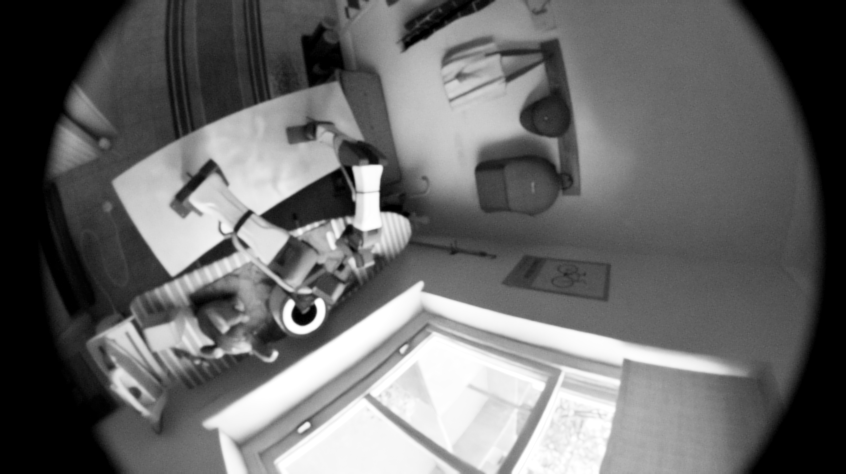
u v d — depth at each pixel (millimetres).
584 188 999
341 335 764
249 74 1162
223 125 583
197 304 549
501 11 860
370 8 1293
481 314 841
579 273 890
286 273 350
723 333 376
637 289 691
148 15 496
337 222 937
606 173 906
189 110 931
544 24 769
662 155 714
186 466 282
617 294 704
